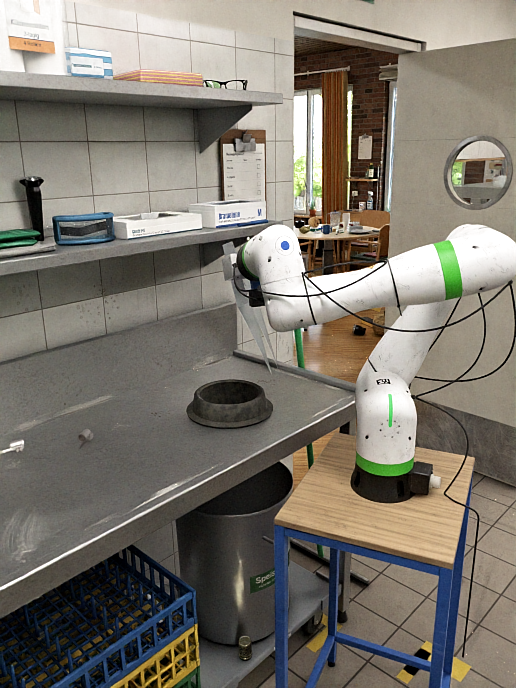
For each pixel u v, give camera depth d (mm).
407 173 2972
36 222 1537
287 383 1963
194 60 1887
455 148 2763
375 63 7695
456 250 1208
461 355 2983
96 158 1707
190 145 1943
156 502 1277
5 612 1047
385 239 6231
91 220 1472
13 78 1209
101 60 1521
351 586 2298
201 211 1772
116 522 1211
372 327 5615
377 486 1364
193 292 2080
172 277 1998
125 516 1230
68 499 1327
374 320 5322
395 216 3076
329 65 8169
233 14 1964
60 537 1196
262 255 1284
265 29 2080
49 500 1324
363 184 8235
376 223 7571
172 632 1483
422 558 1187
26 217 1592
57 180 1635
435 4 2835
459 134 2737
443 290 1222
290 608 1976
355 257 6491
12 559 1133
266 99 1737
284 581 1356
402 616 2146
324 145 8259
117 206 1789
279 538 1324
